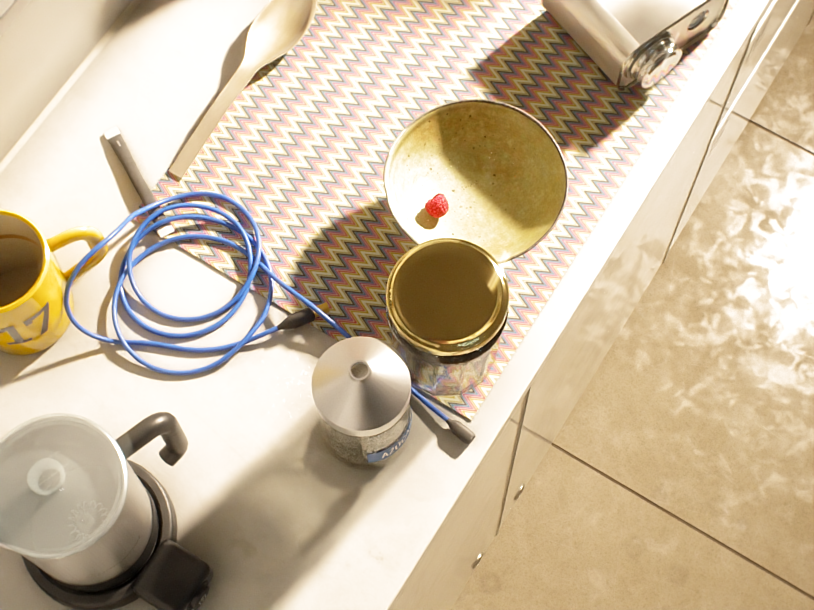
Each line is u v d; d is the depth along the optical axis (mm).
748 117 1985
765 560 1896
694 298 2036
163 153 1138
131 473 921
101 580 961
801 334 2014
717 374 1993
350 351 948
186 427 1054
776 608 1873
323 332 1080
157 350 1076
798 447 1953
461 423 1044
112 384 1067
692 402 1979
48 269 1001
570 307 1085
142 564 989
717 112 1522
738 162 2115
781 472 1940
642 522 1917
